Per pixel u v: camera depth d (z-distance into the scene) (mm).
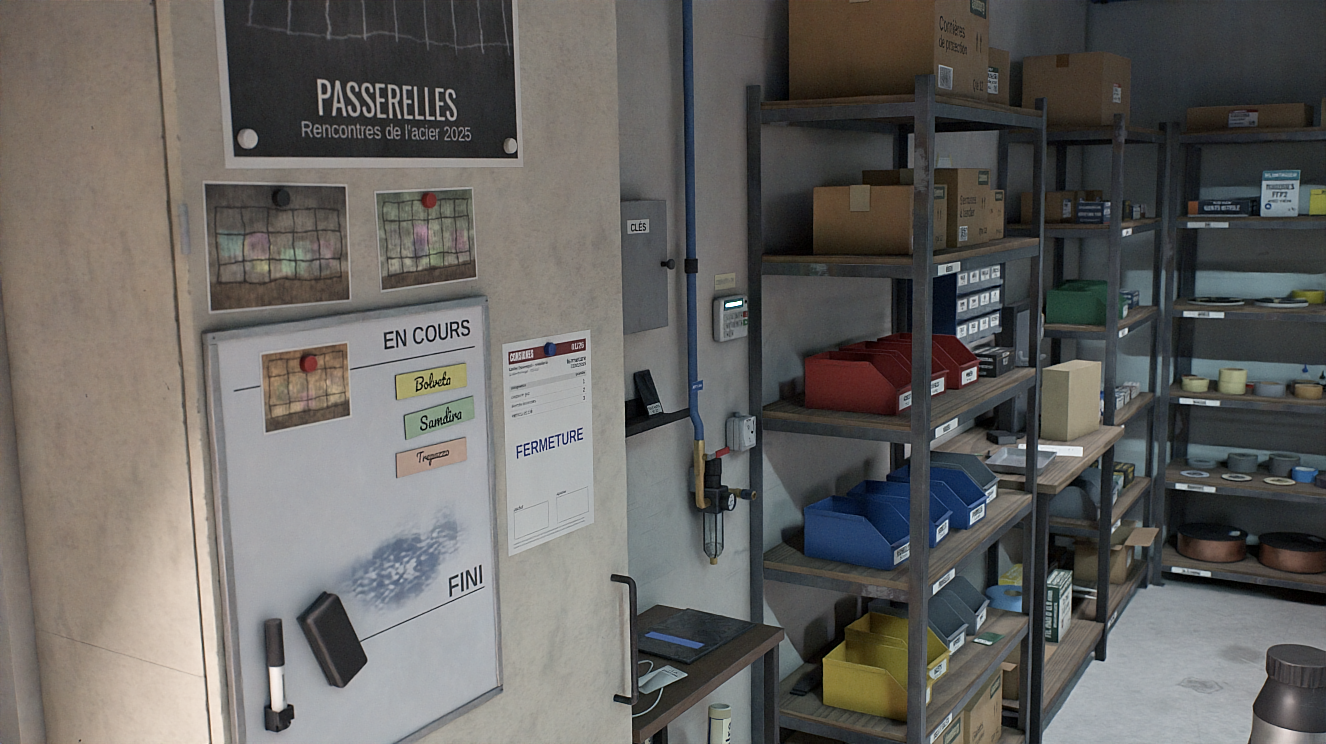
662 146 2622
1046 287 5432
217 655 1300
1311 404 5095
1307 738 1541
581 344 1835
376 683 1496
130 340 1299
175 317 1255
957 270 2944
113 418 1333
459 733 1649
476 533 1641
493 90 1626
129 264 1282
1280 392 5218
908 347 3267
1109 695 4358
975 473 3666
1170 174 5254
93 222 1305
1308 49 5314
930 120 2710
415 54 1497
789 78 2963
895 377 3071
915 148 2731
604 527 1919
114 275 1298
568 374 1811
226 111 1266
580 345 1833
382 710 1507
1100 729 4090
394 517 1505
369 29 1429
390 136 1469
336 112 1394
